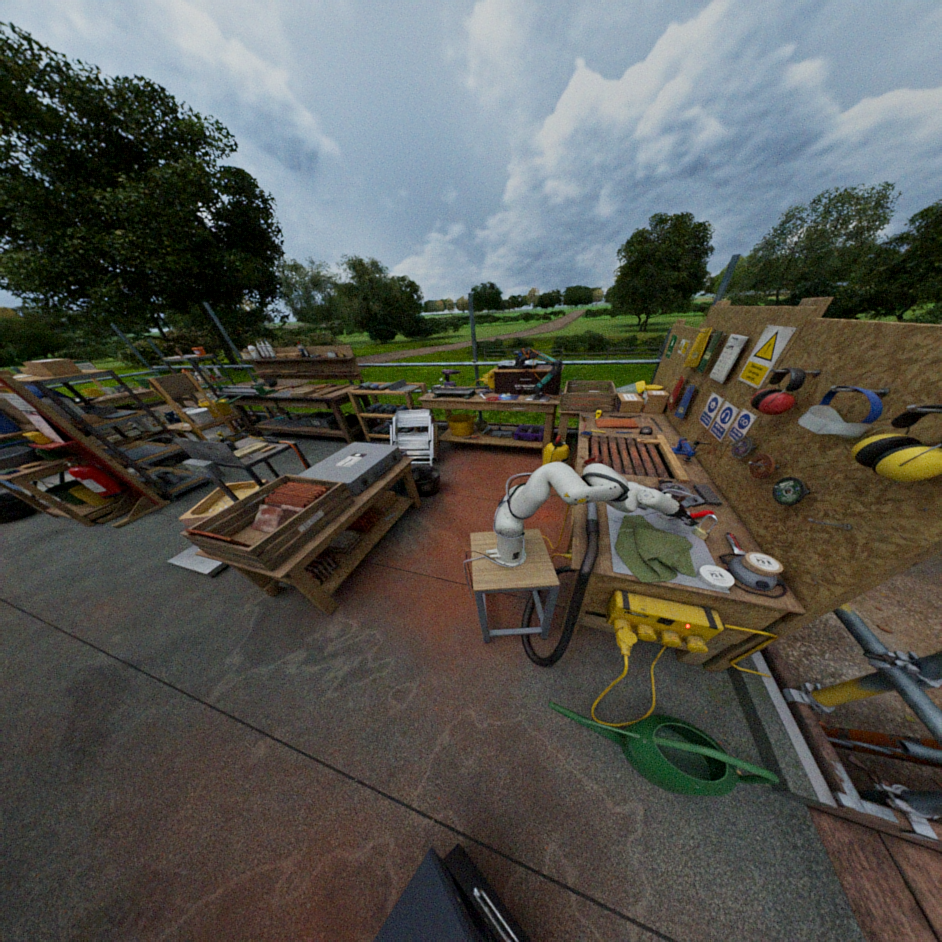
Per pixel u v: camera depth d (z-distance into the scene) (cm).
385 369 2171.3
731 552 99.1
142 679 134.3
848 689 88.7
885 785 81.0
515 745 106.3
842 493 74.5
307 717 117.7
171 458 346.5
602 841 86.2
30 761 110.5
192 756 108.9
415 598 164.2
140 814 96.6
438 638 143.1
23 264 1512.3
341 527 152.7
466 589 167.5
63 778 105.6
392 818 92.5
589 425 211.4
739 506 115.3
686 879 79.7
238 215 1989.9
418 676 128.6
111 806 98.6
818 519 80.1
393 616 155.1
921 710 67.6
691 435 169.4
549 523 214.4
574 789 95.8
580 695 118.7
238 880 83.9
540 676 125.7
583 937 73.2
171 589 180.6
